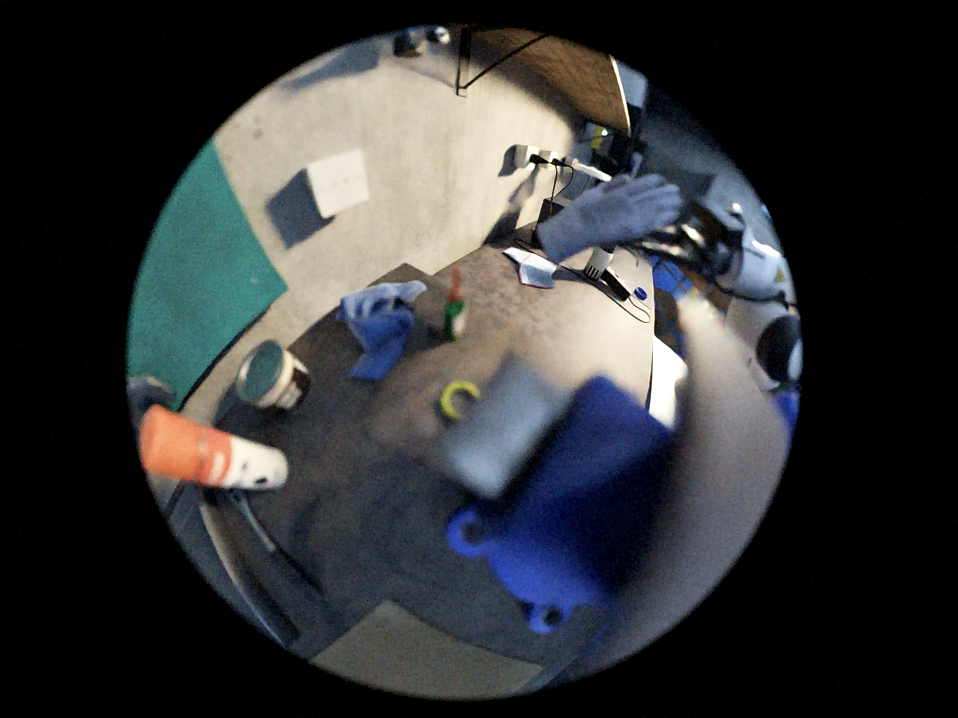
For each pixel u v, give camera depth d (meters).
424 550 0.184
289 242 0.221
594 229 0.213
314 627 0.087
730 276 0.121
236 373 0.240
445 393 0.284
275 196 0.156
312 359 0.306
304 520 0.179
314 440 0.240
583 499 0.088
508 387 0.146
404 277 0.421
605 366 0.441
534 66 0.169
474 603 0.147
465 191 0.445
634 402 0.120
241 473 0.128
